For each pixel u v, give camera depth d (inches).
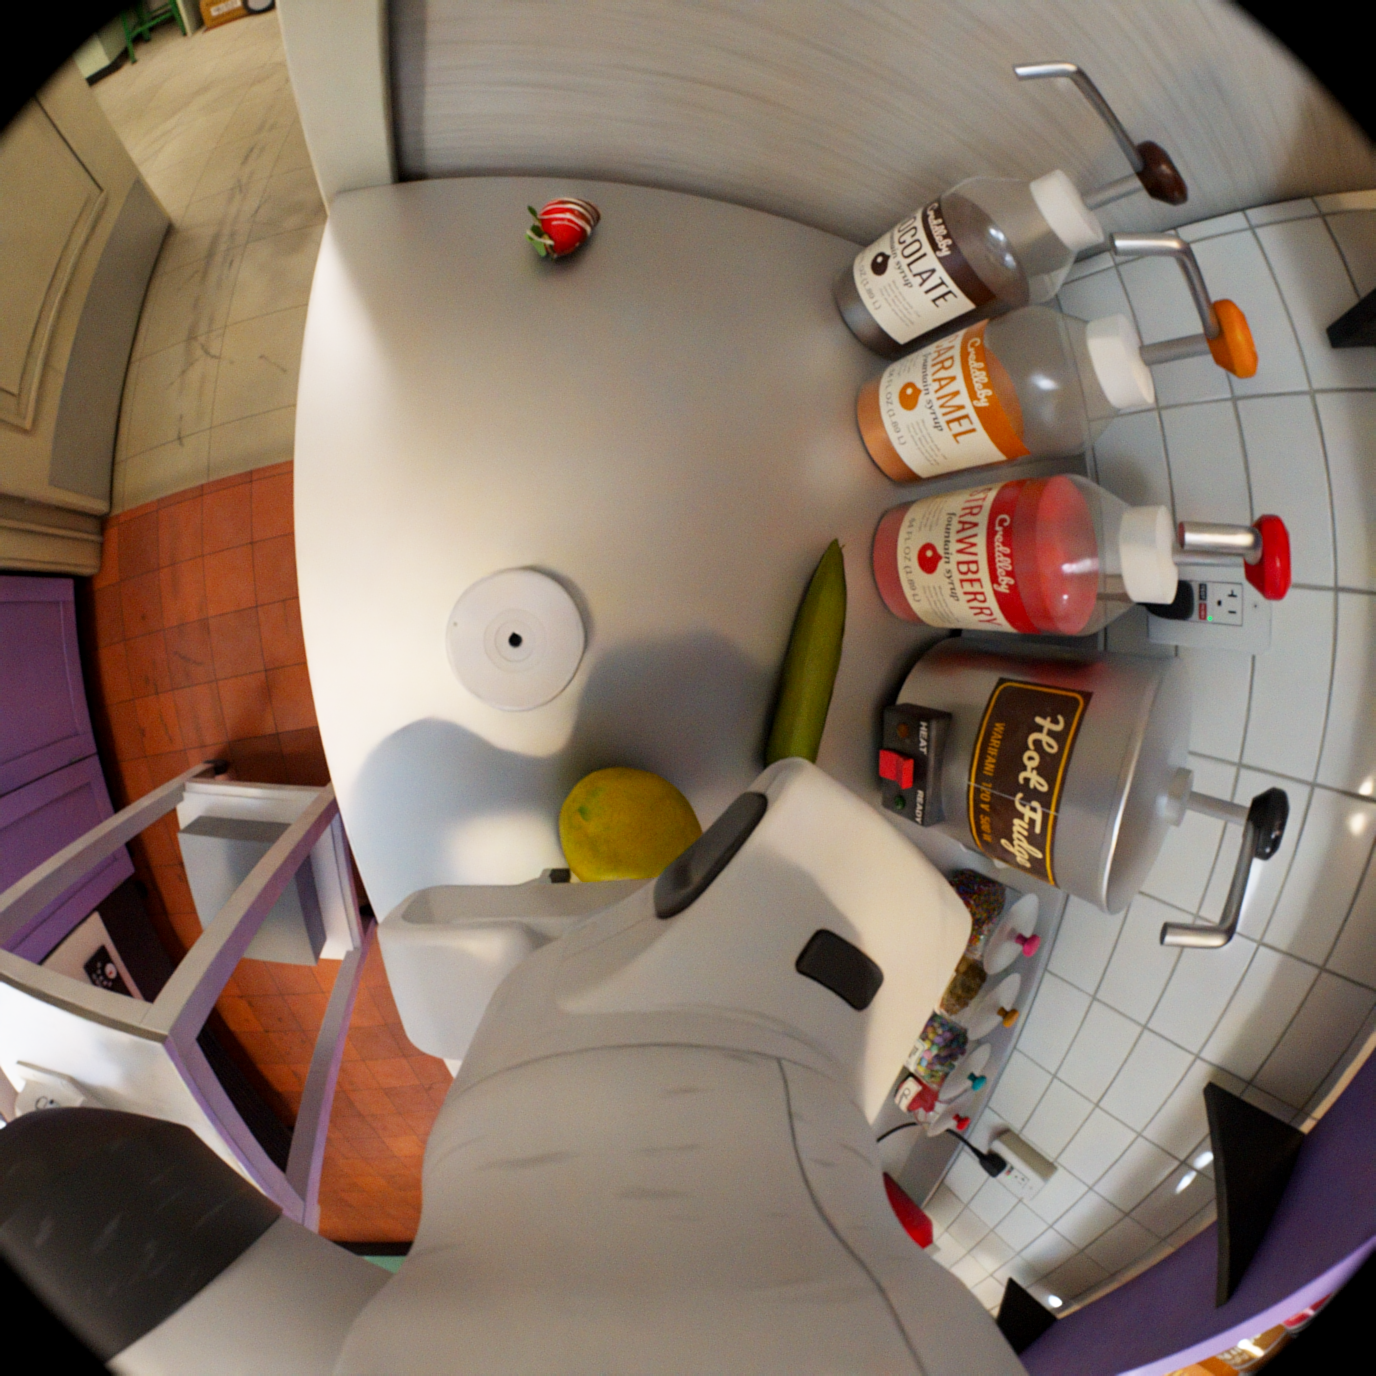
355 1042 41.52
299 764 37.23
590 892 7.48
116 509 24.87
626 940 3.33
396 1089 43.92
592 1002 2.81
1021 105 4.29
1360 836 4.57
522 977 3.68
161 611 29.31
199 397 26.89
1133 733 7.23
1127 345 5.65
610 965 3.06
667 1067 2.28
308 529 8.25
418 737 9.85
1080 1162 12.54
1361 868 4.32
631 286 9.81
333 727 9.09
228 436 29.41
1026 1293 10.65
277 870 20.09
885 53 4.03
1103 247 8.74
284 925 27.42
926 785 11.99
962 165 7.43
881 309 10.74
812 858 3.39
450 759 10.19
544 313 9.24
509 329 9.04
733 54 4.72
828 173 9.02
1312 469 5.24
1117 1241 7.89
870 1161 2.05
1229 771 9.81
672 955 2.98
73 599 21.70
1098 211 7.08
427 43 3.00
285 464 32.59
